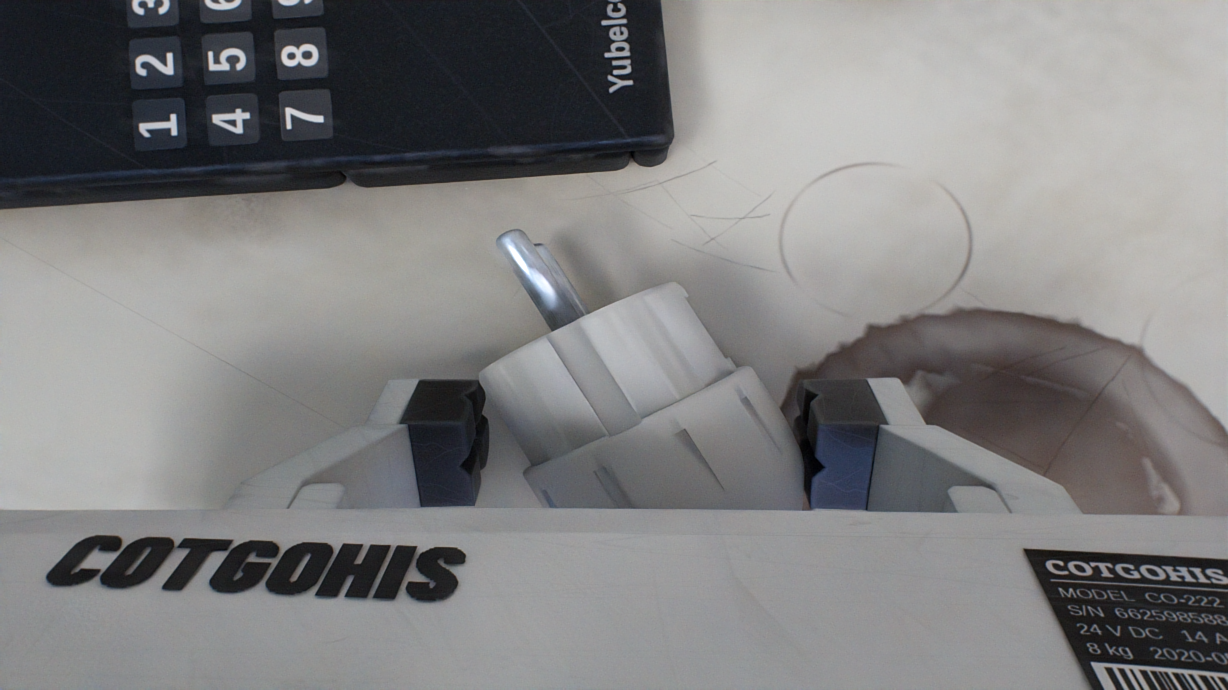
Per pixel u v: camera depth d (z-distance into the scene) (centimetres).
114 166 15.4
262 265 17.0
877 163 17.0
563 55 15.5
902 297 16.7
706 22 17.4
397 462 13.5
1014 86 17.1
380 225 17.1
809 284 16.8
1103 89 17.1
